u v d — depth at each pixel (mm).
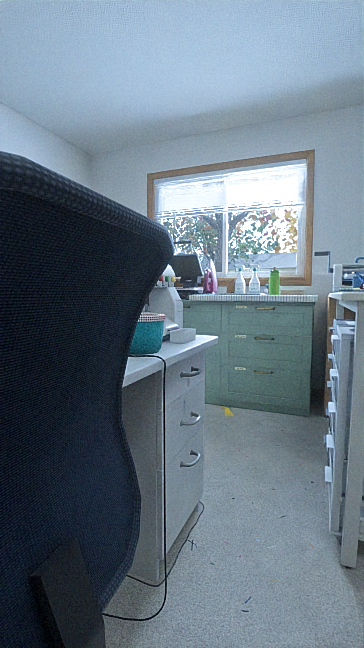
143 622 901
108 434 537
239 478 1647
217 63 2165
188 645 838
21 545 341
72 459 437
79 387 432
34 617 332
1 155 183
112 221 296
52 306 325
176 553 1159
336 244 2776
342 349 1107
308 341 2403
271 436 2137
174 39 1951
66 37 1925
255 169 2984
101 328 441
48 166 3092
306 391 2434
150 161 3377
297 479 1633
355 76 2264
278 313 2478
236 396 2643
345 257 2757
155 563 1033
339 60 2107
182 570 1084
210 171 3152
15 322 291
